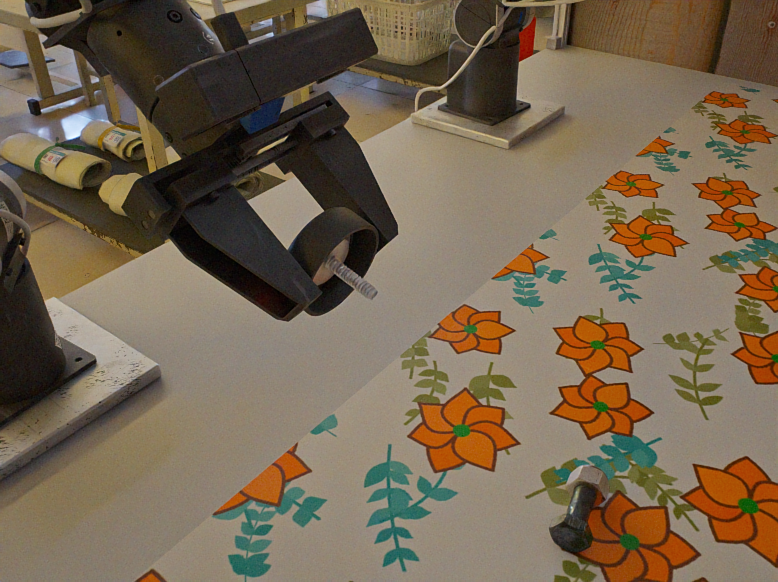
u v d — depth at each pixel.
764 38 1.038
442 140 0.911
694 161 0.851
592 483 0.438
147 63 0.371
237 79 0.319
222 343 0.588
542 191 0.795
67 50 4.048
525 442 0.495
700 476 0.468
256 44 0.330
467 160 0.862
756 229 0.722
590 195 0.785
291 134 0.417
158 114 0.380
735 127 0.933
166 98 0.319
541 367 0.558
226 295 0.643
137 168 2.311
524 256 0.687
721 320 0.602
